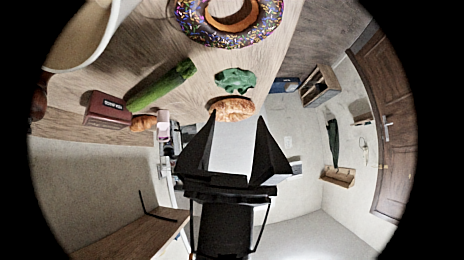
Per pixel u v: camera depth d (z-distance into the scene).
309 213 1.469
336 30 0.309
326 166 1.448
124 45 0.071
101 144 0.248
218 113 0.306
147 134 0.510
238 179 0.084
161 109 0.308
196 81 0.206
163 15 0.056
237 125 1.621
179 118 0.421
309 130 1.657
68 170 0.095
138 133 0.445
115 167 0.299
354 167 0.784
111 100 0.159
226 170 1.563
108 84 0.125
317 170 1.563
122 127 0.219
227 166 1.568
